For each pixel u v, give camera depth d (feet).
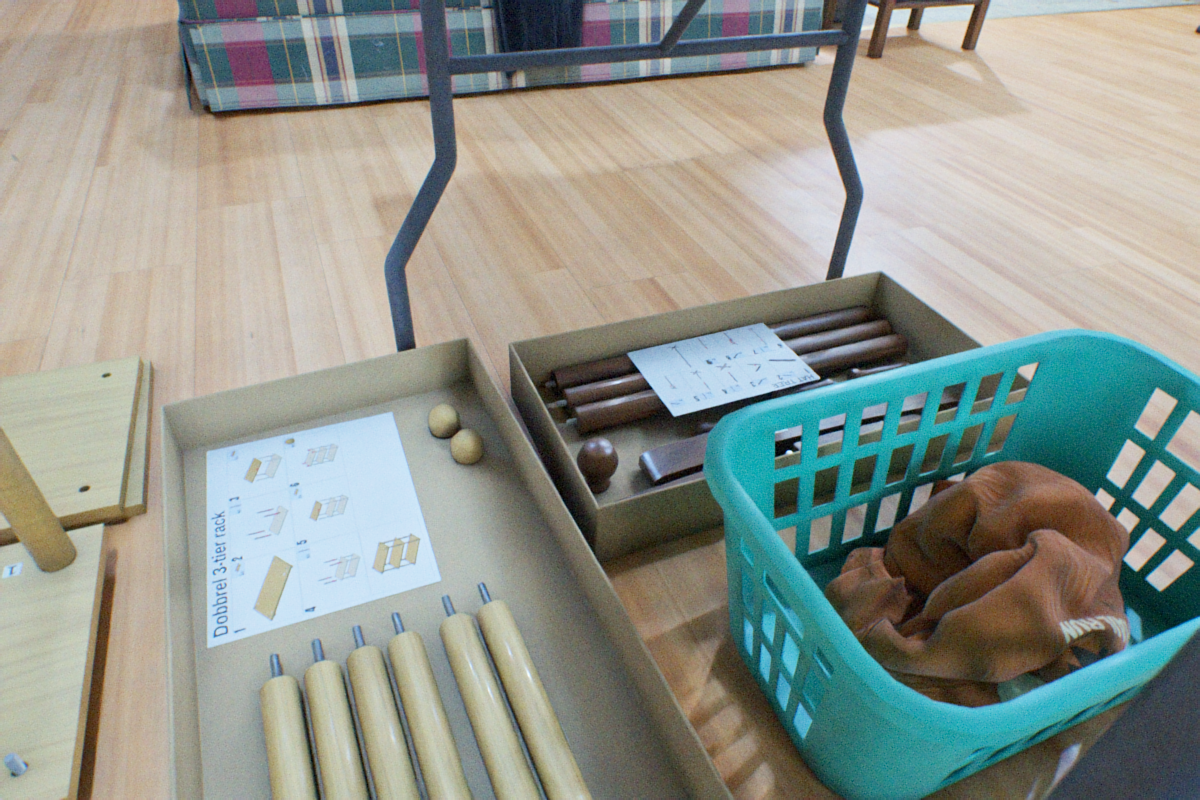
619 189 5.018
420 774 2.011
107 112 5.795
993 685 2.121
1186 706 0.518
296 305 3.786
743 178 5.234
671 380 3.206
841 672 1.552
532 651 2.308
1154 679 0.555
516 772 1.926
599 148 5.574
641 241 4.452
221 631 2.322
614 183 5.091
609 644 2.336
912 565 2.390
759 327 3.549
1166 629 2.450
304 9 5.608
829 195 5.062
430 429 3.035
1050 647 1.942
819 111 6.406
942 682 2.152
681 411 3.048
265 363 3.406
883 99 6.725
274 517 2.685
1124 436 2.523
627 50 2.770
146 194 4.708
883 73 7.364
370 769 1.952
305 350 3.494
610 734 2.115
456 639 2.220
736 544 2.038
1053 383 2.581
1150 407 3.384
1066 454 2.684
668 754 2.076
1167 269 4.411
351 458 2.930
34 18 7.839
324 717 2.021
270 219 4.504
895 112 6.456
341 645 2.301
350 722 2.039
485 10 6.056
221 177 4.944
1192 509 2.897
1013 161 5.664
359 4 5.723
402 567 2.534
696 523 2.674
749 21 6.920
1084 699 1.483
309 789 1.892
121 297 3.787
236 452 2.934
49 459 2.744
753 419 2.119
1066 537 2.219
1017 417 2.614
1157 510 2.453
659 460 2.860
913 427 2.839
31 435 2.838
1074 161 5.708
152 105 5.949
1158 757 0.545
